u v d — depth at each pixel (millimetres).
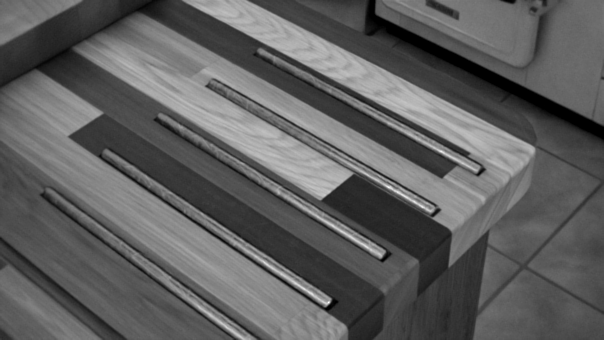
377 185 874
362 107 941
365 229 837
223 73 986
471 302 1046
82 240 830
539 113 2395
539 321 1950
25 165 895
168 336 759
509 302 1985
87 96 963
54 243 827
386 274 801
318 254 817
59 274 803
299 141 915
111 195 867
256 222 843
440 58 2546
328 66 993
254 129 927
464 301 1029
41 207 857
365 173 879
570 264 2054
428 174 883
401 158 898
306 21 1048
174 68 993
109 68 994
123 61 1002
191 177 882
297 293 788
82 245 826
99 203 860
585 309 1969
